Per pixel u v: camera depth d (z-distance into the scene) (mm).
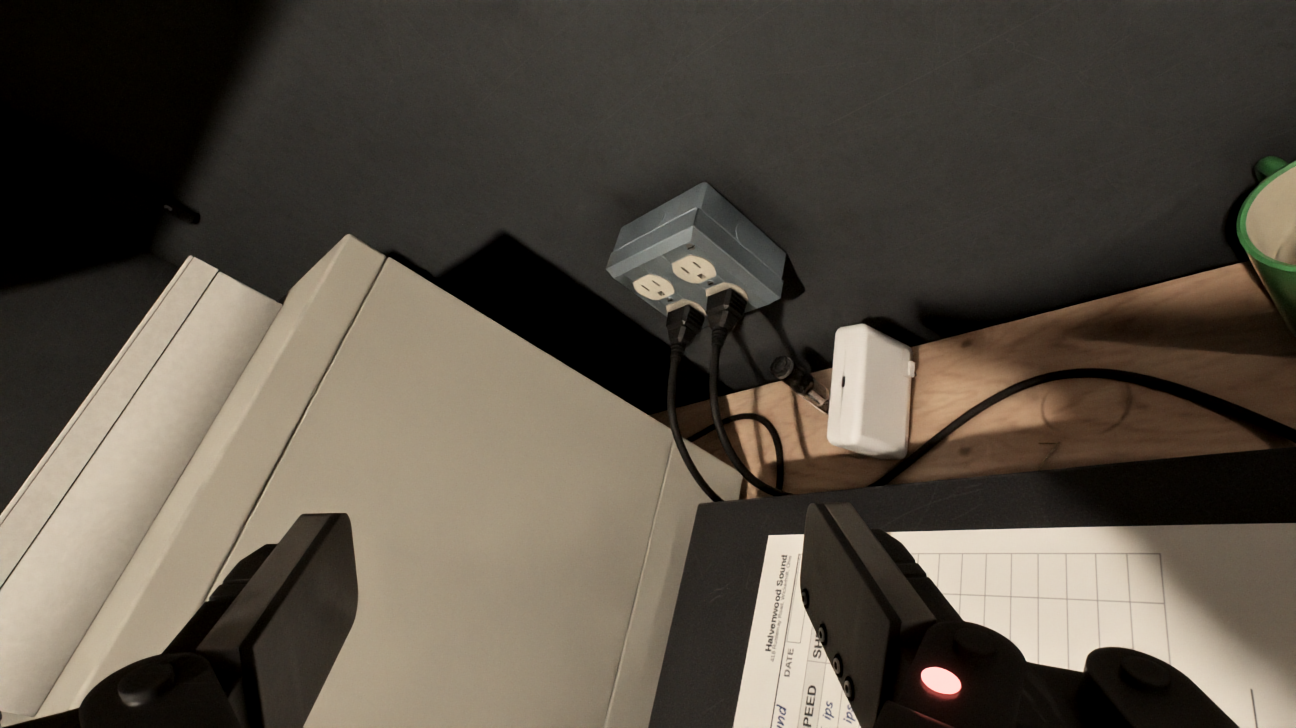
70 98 622
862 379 540
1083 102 411
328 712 393
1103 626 308
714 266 534
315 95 550
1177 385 443
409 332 479
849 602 110
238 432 396
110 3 516
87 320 787
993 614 344
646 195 565
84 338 782
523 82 493
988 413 536
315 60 519
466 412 494
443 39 477
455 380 494
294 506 406
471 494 482
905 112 445
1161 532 310
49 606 400
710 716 434
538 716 476
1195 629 285
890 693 99
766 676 419
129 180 705
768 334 698
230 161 650
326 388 434
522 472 513
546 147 544
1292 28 352
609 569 544
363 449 440
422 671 432
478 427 497
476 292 754
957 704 80
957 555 372
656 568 575
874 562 109
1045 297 561
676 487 611
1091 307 518
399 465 453
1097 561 322
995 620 342
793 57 429
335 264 456
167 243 814
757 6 406
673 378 562
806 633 414
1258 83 379
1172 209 461
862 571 107
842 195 518
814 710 386
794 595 434
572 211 603
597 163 546
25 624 392
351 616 124
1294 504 282
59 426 750
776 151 496
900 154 474
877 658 100
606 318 740
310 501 413
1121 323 496
